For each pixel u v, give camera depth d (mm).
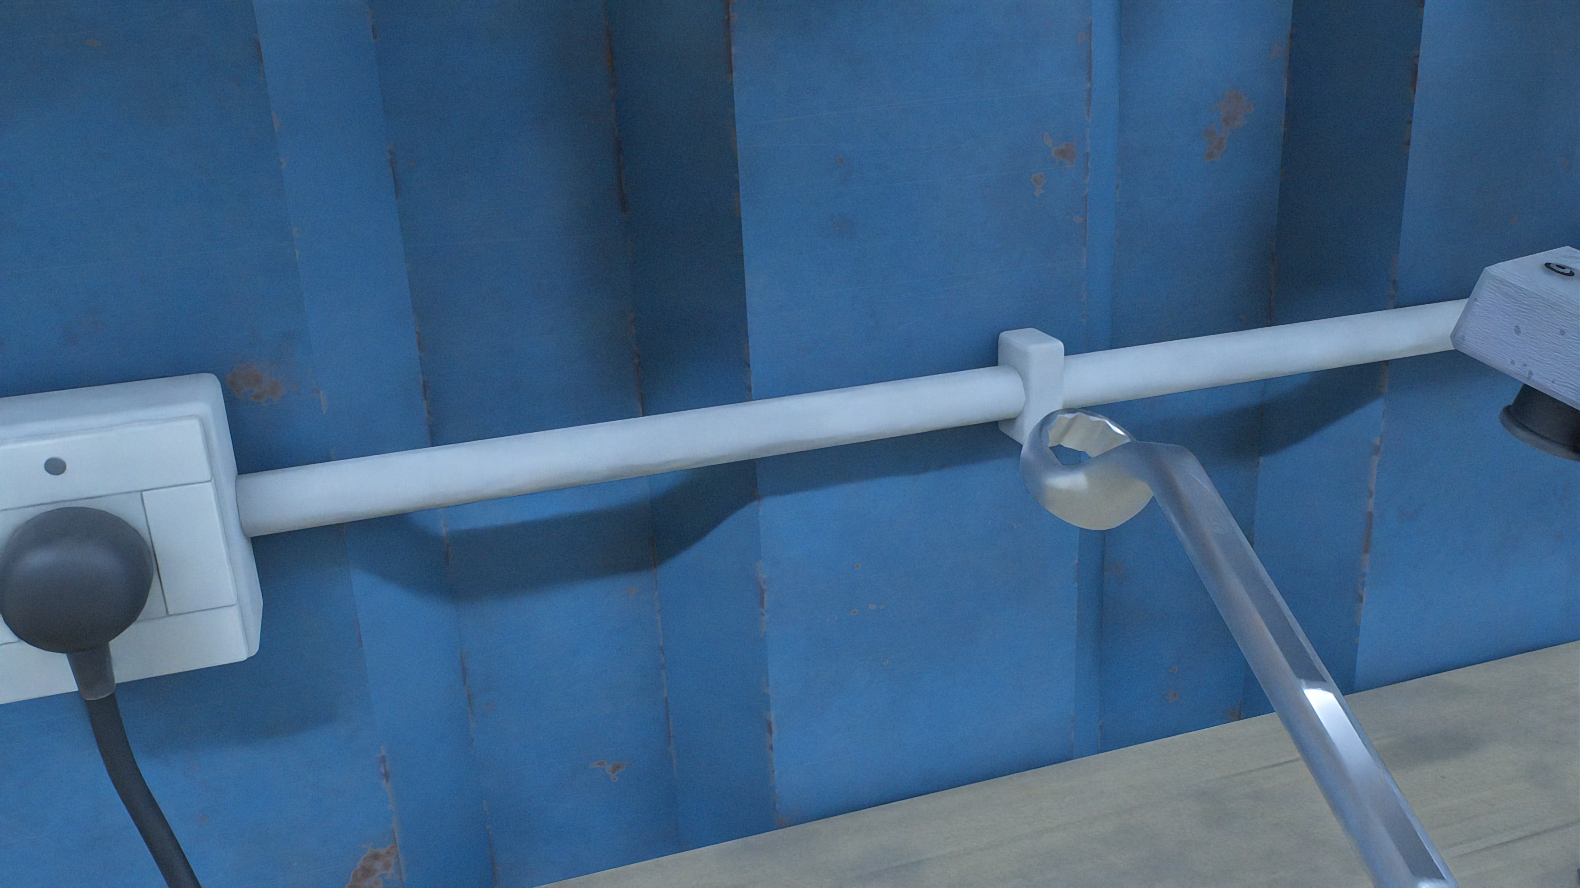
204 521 400
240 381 438
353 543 469
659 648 556
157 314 424
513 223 485
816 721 547
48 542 368
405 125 464
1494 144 565
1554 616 663
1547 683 629
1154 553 620
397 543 489
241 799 481
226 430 426
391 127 463
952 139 489
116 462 387
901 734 562
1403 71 545
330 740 485
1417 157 555
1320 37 555
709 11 454
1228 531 369
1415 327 548
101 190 409
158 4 399
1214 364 521
